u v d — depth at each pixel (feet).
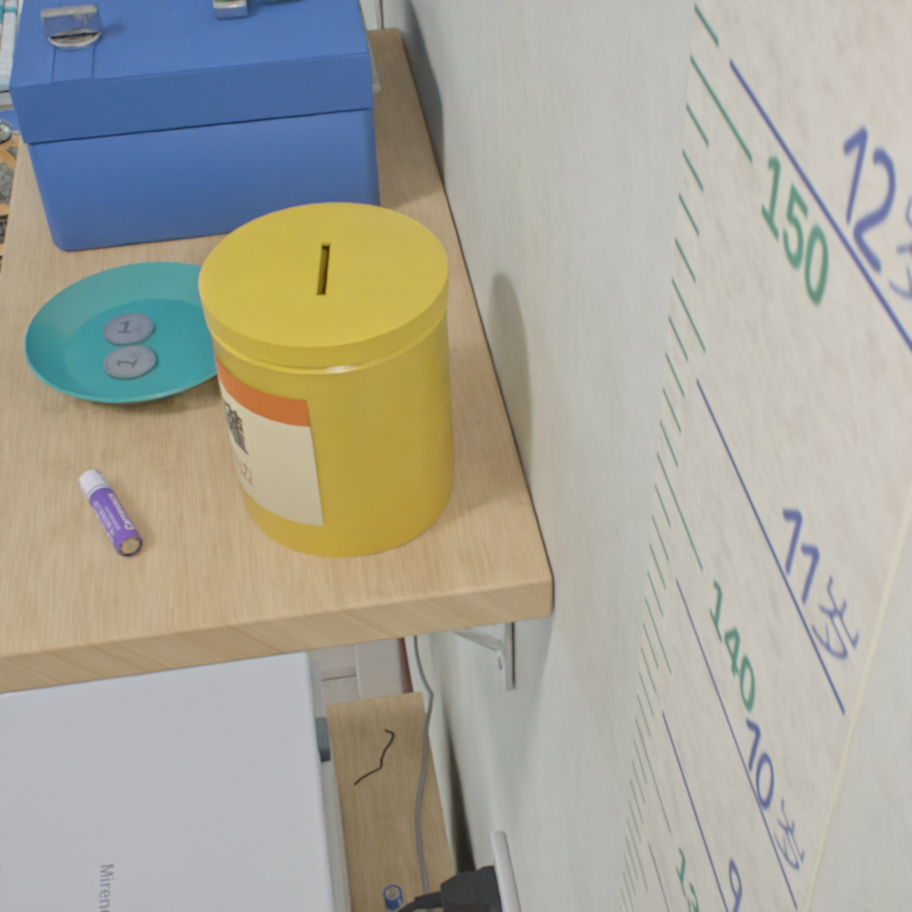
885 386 0.637
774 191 0.750
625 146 1.080
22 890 3.029
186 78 2.086
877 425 0.652
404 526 1.738
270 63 2.091
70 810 3.174
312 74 2.113
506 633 2.211
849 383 0.679
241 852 3.082
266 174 2.211
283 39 2.134
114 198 2.198
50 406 1.977
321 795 3.190
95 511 1.785
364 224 1.682
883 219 0.615
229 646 1.700
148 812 3.164
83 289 2.113
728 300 0.857
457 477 1.846
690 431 0.984
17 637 1.666
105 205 2.203
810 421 0.740
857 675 0.719
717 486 0.934
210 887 3.021
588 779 1.662
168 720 3.350
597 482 1.368
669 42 0.924
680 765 1.151
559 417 1.538
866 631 0.699
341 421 1.593
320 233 1.671
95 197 2.191
